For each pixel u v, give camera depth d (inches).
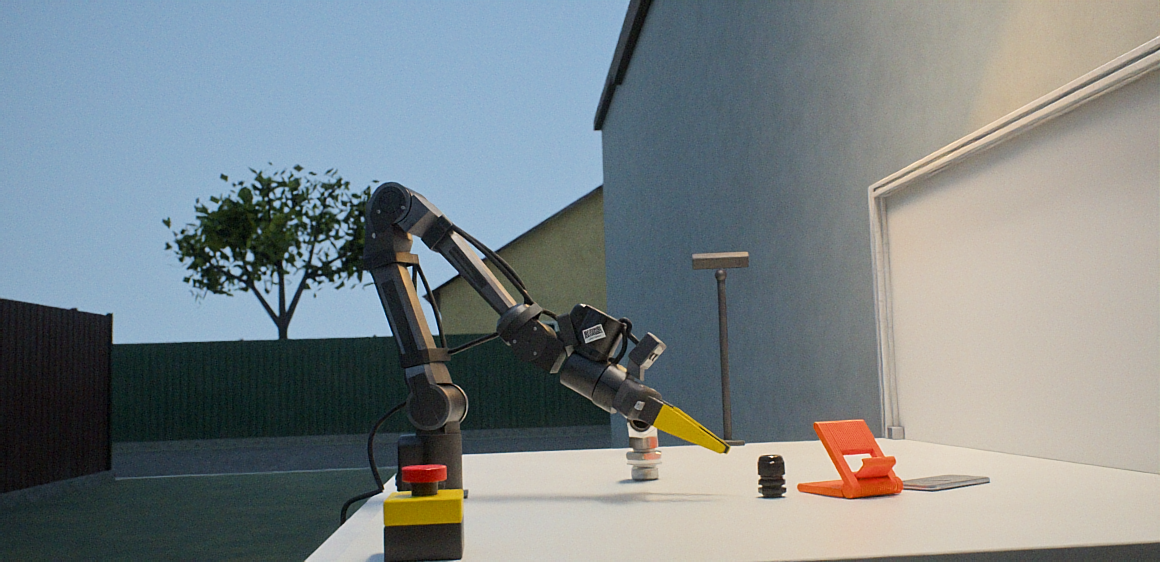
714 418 204.80
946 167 75.84
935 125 95.74
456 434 52.64
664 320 268.69
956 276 75.20
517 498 51.11
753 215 167.95
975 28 87.12
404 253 54.31
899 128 104.54
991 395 70.33
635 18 291.53
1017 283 66.53
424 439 52.14
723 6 187.03
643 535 37.85
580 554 34.17
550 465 70.32
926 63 97.44
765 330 161.85
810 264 136.70
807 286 138.34
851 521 39.70
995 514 40.35
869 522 39.29
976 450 71.52
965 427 74.31
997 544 33.54
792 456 71.40
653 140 280.87
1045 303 63.23
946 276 76.85
